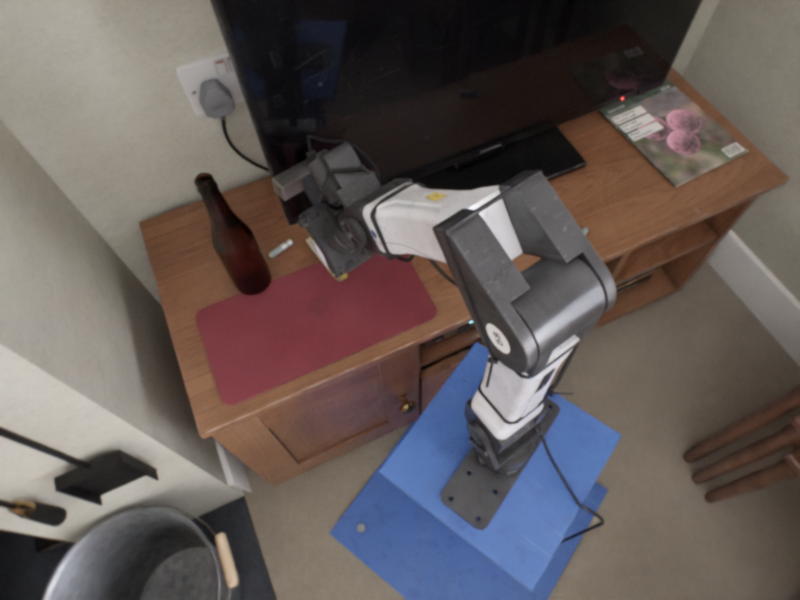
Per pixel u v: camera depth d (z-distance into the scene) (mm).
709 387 1339
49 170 841
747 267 1390
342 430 1071
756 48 1163
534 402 544
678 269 1312
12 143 755
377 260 913
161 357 1044
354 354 837
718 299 1454
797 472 906
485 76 802
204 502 1157
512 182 411
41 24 680
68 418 674
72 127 803
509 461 668
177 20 746
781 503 1209
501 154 1007
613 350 1391
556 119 959
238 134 938
